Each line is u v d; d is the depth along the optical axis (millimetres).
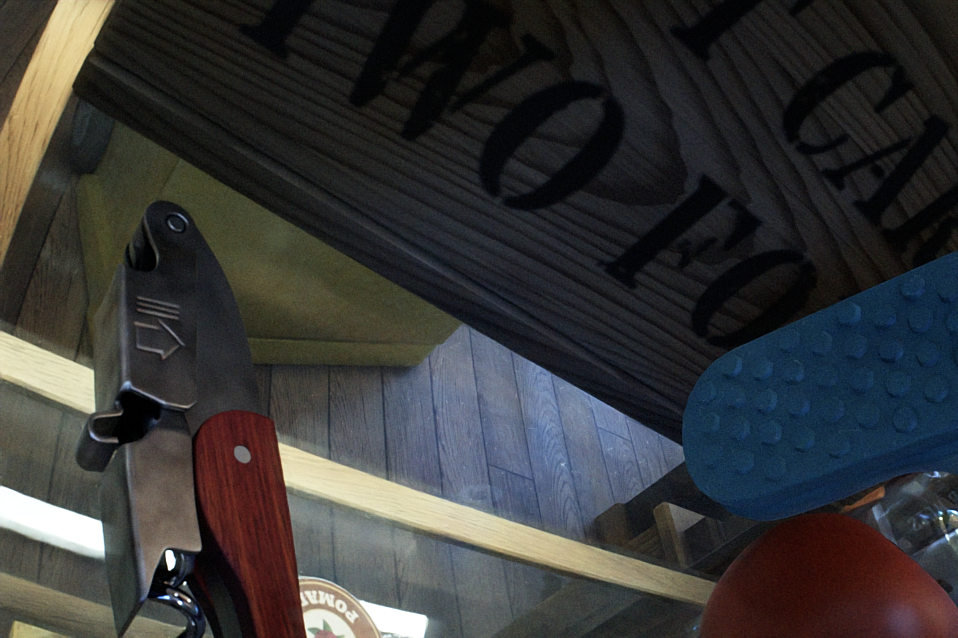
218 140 143
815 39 159
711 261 197
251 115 142
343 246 171
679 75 160
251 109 141
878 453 96
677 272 197
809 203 190
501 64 150
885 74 168
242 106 140
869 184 189
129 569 88
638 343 211
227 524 101
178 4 119
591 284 195
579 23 147
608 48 152
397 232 172
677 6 149
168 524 93
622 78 158
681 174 178
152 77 128
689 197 182
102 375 103
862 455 97
